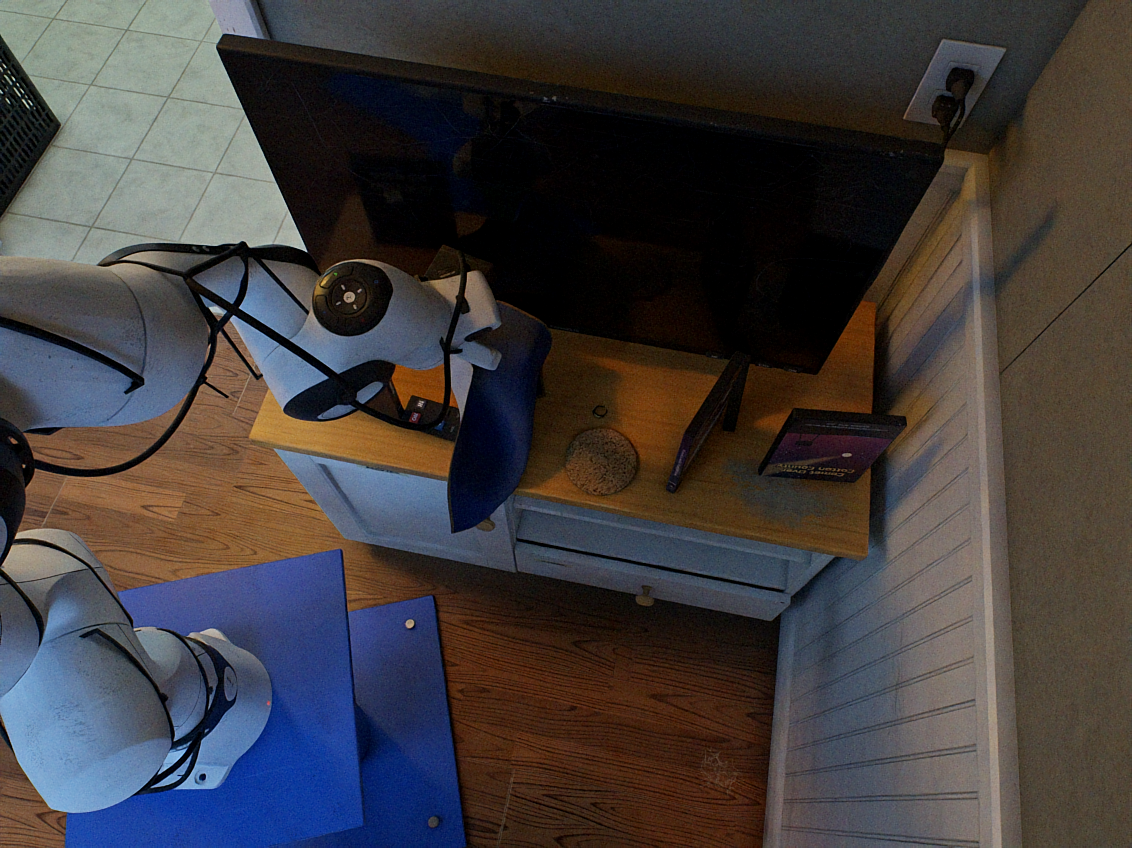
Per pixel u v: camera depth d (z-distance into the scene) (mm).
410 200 961
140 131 2163
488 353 926
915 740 893
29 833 1414
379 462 1123
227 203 2057
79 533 1660
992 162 988
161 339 541
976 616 782
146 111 2196
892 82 943
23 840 1409
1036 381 781
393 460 1124
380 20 1006
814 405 1175
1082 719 614
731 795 1463
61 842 1409
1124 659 579
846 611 1223
